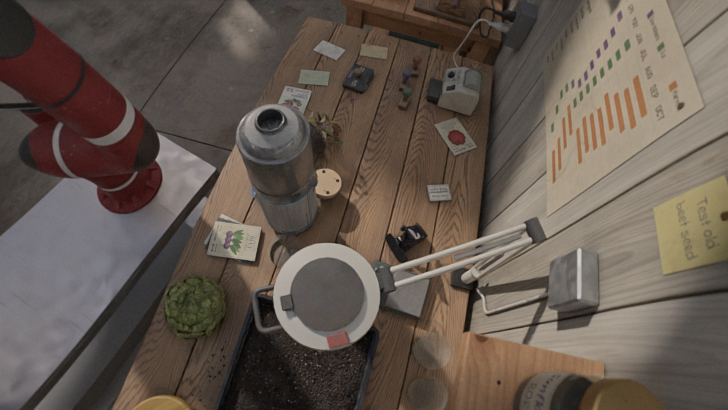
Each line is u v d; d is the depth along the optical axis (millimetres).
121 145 599
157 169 1005
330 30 1123
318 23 1133
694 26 332
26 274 838
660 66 366
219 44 2093
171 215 959
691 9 342
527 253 605
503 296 652
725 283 243
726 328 235
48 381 753
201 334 641
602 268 391
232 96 1920
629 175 383
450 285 796
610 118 445
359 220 840
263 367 641
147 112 1817
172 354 664
